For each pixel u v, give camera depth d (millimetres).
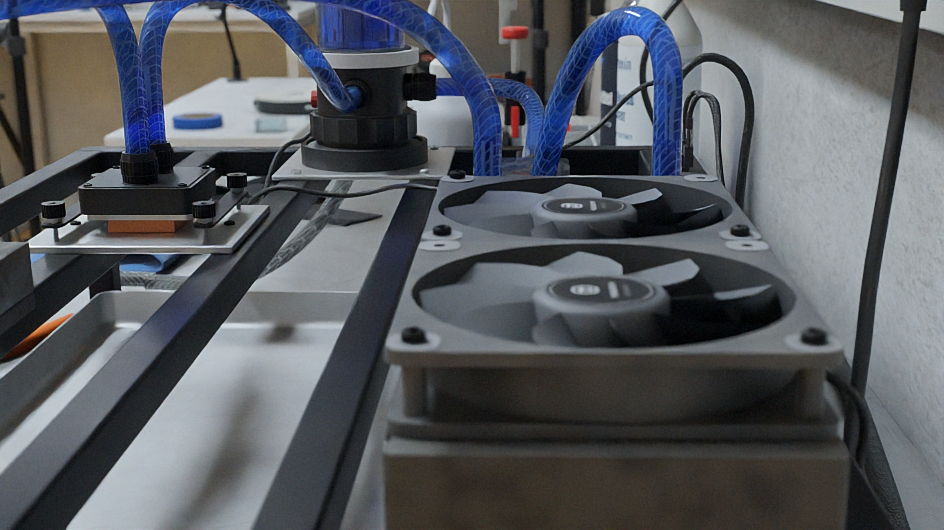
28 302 557
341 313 952
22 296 550
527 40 5015
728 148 1479
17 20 2552
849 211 926
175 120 2880
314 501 373
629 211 496
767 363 330
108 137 2785
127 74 5110
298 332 943
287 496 376
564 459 328
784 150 1159
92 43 5084
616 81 1347
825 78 1001
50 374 849
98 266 683
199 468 709
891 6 602
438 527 335
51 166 898
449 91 1166
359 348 507
